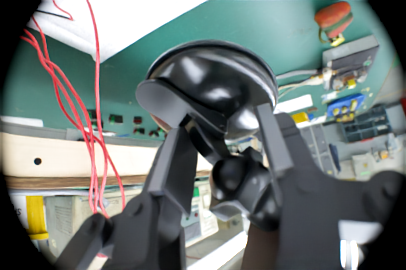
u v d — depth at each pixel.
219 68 0.079
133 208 0.055
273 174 0.051
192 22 0.410
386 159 3.951
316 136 4.738
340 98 1.046
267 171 0.075
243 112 0.094
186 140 0.088
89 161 0.237
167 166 0.068
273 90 0.091
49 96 0.605
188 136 0.092
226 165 0.080
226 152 0.087
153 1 0.311
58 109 0.711
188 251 5.668
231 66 0.079
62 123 0.857
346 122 4.672
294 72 0.671
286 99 0.958
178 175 0.072
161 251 0.062
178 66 0.081
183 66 0.080
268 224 0.079
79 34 0.347
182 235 0.066
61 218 0.317
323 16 0.371
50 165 0.197
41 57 0.234
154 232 0.050
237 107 0.091
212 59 0.078
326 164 4.487
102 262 0.263
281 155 0.053
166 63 0.082
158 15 0.336
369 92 1.000
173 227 0.062
